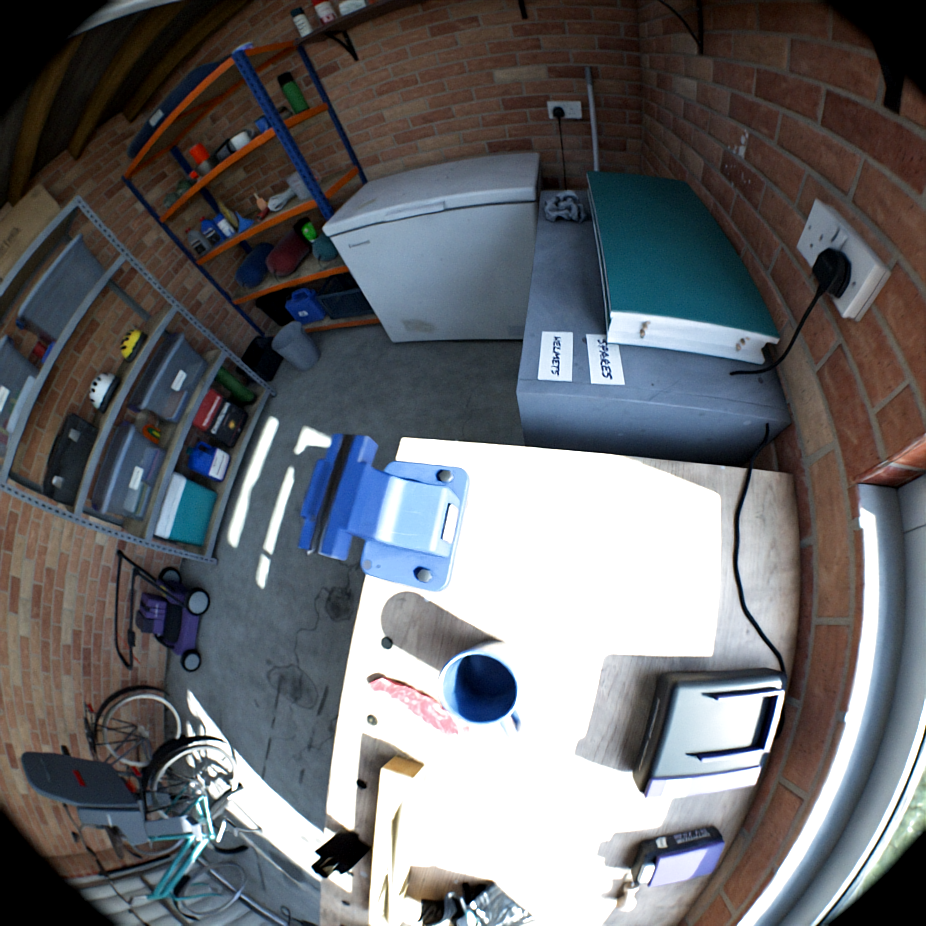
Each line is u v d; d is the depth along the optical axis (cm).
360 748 32.4
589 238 58.7
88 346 88.2
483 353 167.0
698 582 32.6
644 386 42.4
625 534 37.4
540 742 29.3
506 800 26.3
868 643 13.4
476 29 52.1
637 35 39.2
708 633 29.7
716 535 34.1
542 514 40.8
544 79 72.3
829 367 24.8
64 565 77.8
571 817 23.4
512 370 158.6
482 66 70.0
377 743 32.5
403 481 38.3
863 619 14.8
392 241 114.7
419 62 69.0
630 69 56.3
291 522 152.9
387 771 27.2
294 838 78.2
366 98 86.1
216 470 158.5
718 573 32.2
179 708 119.4
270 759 101.9
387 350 184.6
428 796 28.1
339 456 35.9
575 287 52.9
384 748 32.0
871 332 15.9
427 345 178.5
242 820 82.4
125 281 99.4
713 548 33.6
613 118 82.1
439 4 39.7
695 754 19.9
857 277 14.3
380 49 61.0
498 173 95.0
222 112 74.5
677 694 23.7
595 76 64.9
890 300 11.6
